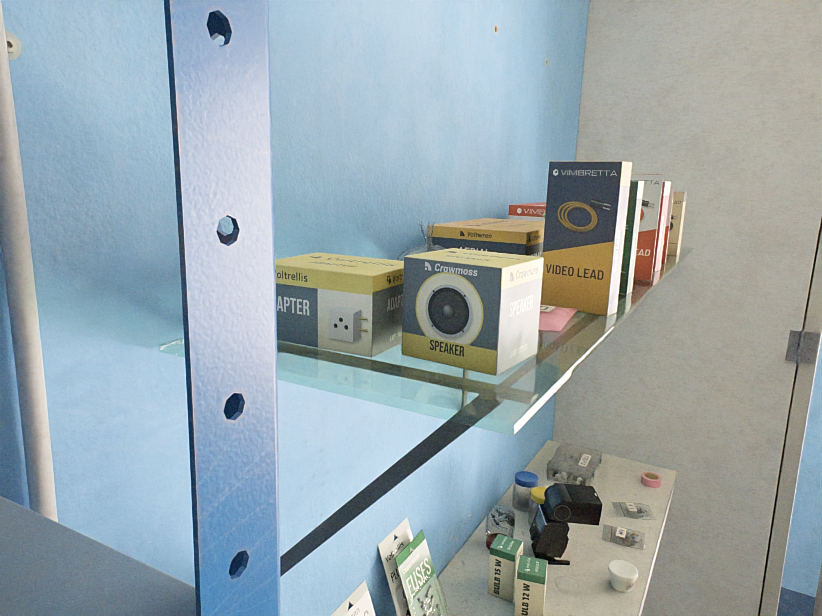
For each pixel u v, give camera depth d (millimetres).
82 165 455
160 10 496
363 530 892
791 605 2646
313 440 753
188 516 589
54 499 449
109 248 481
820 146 1398
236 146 161
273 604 200
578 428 1788
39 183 430
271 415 187
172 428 558
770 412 1537
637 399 1690
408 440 984
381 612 976
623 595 1126
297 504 741
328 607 834
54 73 430
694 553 1688
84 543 248
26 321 414
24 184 421
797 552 2598
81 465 485
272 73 614
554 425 1823
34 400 425
